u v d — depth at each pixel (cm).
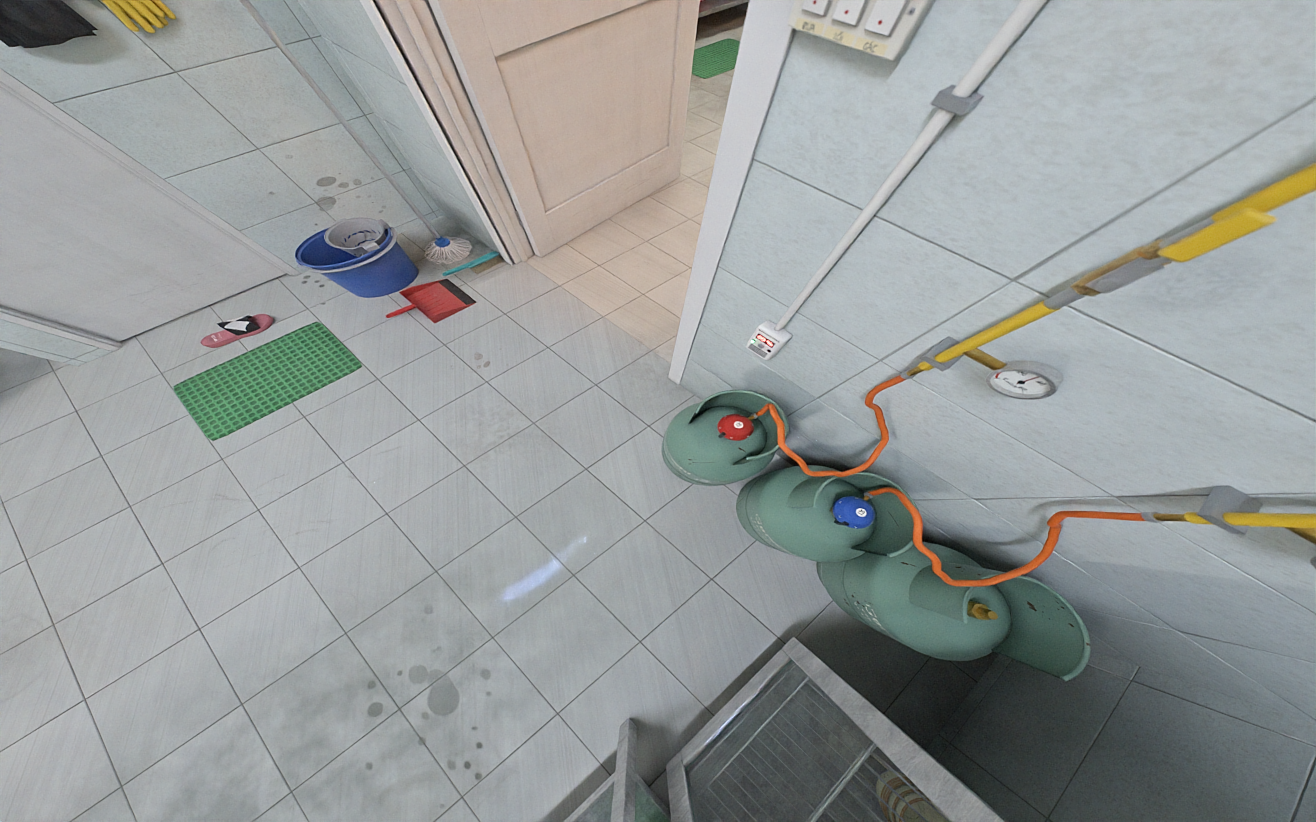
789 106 43.9
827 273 59.0
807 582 118.6
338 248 160.7
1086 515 55.2
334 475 132.7
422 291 170.8
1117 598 72.6
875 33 32.9
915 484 89.8
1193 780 66.8
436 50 98.5
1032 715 91.4
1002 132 33.8
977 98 32.4
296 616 113.3
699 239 72.0
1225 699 72.8
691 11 136.8
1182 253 26.5
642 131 166.1
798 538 87.1
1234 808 61.6
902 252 48.4
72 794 95.3
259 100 123.3
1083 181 32.8
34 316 134.4
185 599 115.0
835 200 49.0
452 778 97.2
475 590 116.8
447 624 112.7
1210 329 34.6
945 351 49.6
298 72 123.6
